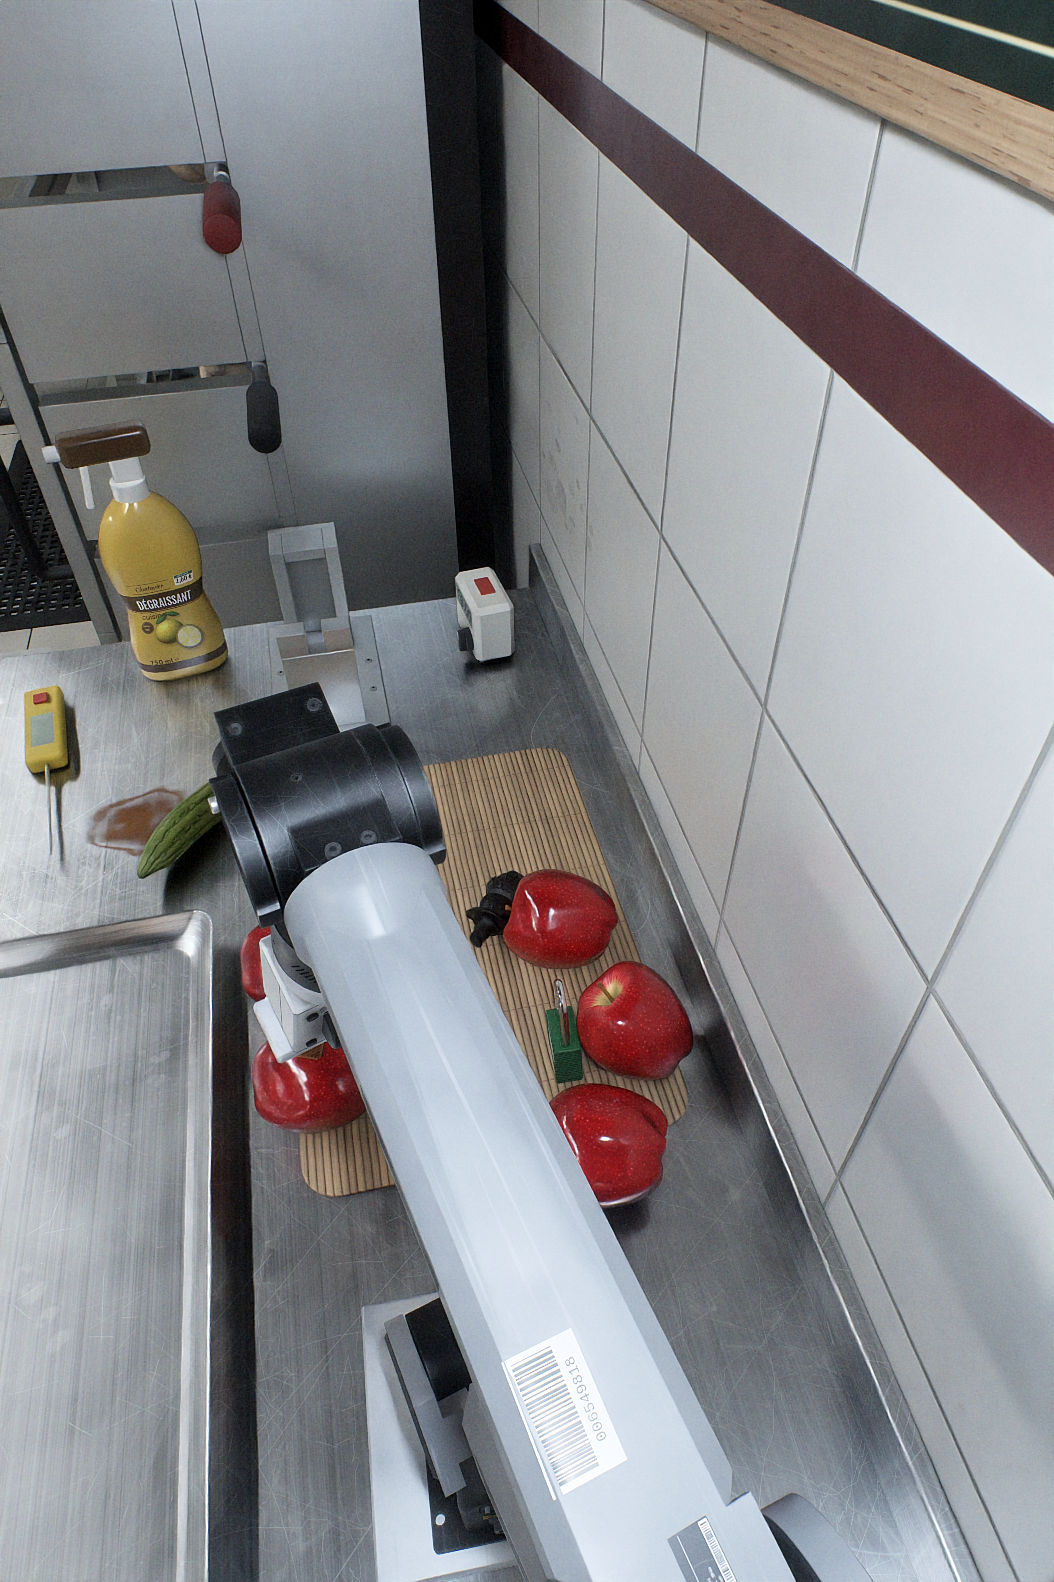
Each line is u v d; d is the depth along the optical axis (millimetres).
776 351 500
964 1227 456
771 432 520
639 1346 250
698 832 753
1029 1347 419
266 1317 638
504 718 1044
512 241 1059
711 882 741
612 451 815
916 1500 523
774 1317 633
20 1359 620
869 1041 522
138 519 969
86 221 978
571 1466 234
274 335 1087
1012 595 352
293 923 329
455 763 993
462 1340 255
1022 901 374
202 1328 618
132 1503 566
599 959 825
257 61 919
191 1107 735
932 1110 468
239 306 1059
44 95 904
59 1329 631
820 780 529
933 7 315
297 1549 554
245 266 1034
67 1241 670
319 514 1243
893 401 401
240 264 1032
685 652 715
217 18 892
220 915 867
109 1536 556
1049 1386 408
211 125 945
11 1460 582
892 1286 542
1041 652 341
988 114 299
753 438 543
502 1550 542
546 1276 259
